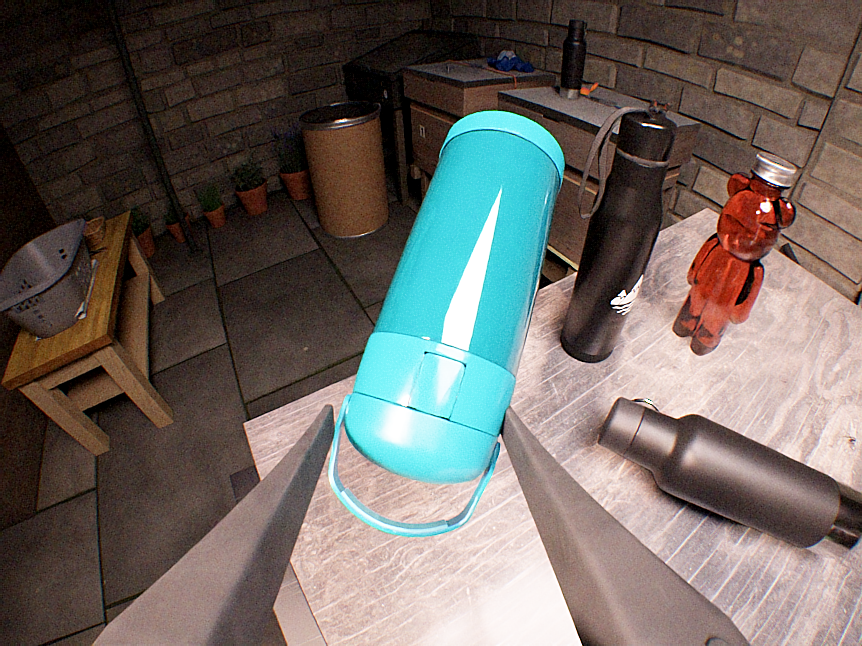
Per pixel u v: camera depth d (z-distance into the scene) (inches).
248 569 2.70
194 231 90.24
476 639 9.01
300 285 72.00
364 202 78.20
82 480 41.17
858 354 15.41
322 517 11.97
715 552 9.96
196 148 83.35
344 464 13.49
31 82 51.97
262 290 71.36
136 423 49.10
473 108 55.58
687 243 23.45
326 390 15.95
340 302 68.15
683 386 15.24
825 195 35.32
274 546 3.30
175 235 84.50
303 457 4.70
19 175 56.52
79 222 41.31
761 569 9.16
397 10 88.17
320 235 84.54
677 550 10.29
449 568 10.71
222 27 69.70
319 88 91.62
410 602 9.92
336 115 69.12
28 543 33.07
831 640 6.93
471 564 10.77
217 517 39.93
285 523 3.70
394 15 88.80
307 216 91.28
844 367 14.89
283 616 9.48
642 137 10.11
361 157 71.76
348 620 9.45
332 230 82.28
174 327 64.49
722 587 9.06
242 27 71.60
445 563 10.83
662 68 49.65
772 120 38.78
